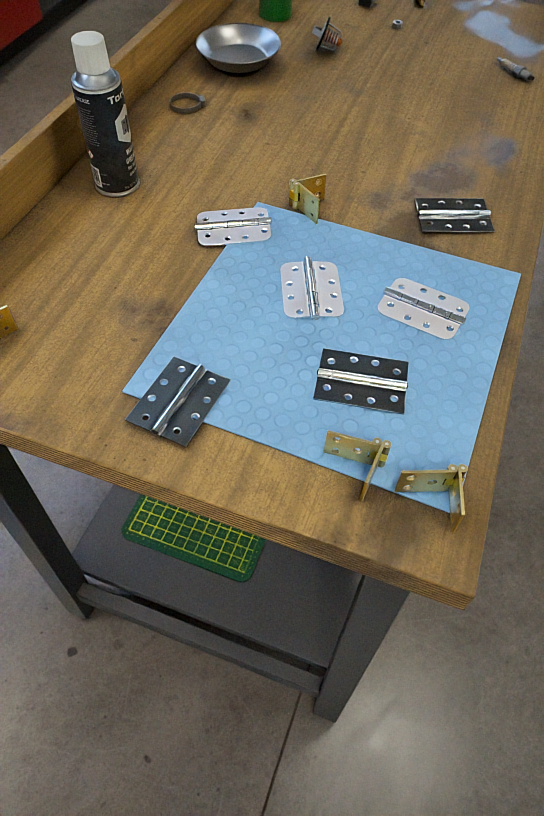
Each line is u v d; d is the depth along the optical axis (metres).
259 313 0.764
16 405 0.679
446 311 0.755
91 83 0.779
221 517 0.632
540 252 2.155
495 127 1.025
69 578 1.223
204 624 1.389
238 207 0.892
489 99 1.077
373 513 0.608
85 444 0.651
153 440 0.655
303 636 1.211
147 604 1.414
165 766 1.227
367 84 1.103
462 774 1.227
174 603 1.245
